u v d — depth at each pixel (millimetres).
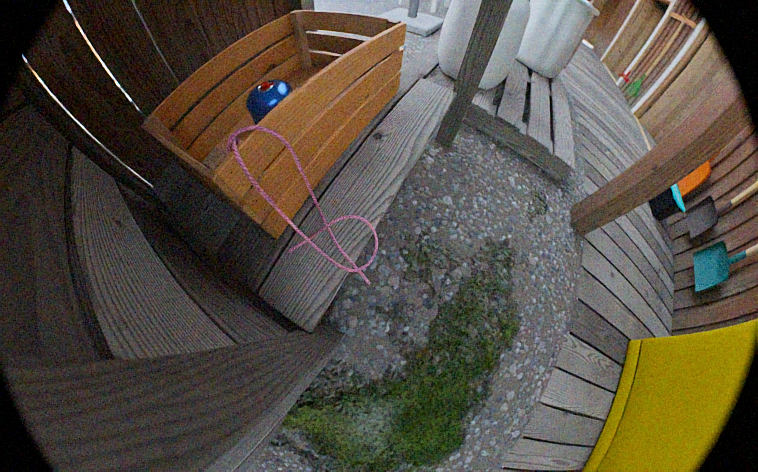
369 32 358
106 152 227
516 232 627
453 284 575
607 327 517
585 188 709
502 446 415
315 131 301
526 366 498
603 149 821
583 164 757
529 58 749
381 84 392
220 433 55
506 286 574
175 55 262
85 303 57
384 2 1334
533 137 614
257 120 395
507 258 600
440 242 610
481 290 570
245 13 334
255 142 210
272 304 330
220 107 370
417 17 1058
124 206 208
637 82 965
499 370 499
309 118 270
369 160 417
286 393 127
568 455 358
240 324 227
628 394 345
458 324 541
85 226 87
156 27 168
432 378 497
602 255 616
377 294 563
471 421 452
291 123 245
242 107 427
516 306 556
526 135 627
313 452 417
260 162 234
